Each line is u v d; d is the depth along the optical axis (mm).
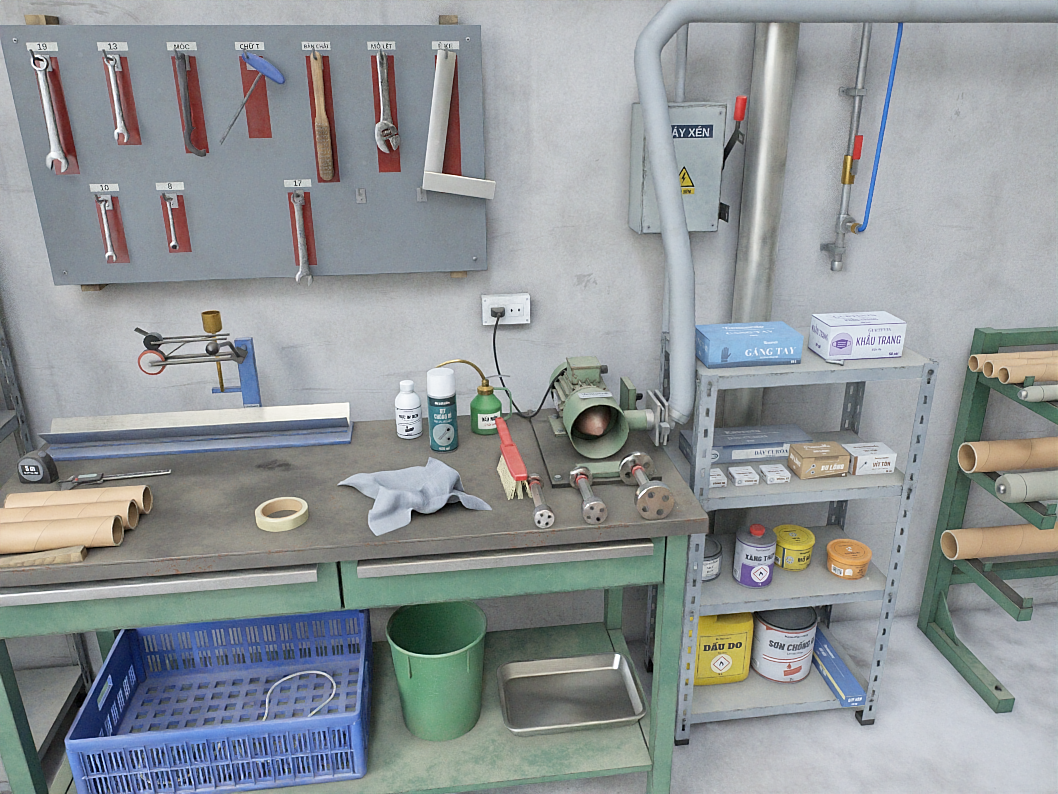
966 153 2215
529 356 2259
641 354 2300
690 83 2056
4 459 2169
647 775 1998
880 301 2338
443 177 1931
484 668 2251
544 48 1982
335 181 1939
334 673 2234
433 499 1664
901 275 2318
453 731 2001
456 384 2260
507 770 1925
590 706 2113
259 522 1637
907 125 2166
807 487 2024
